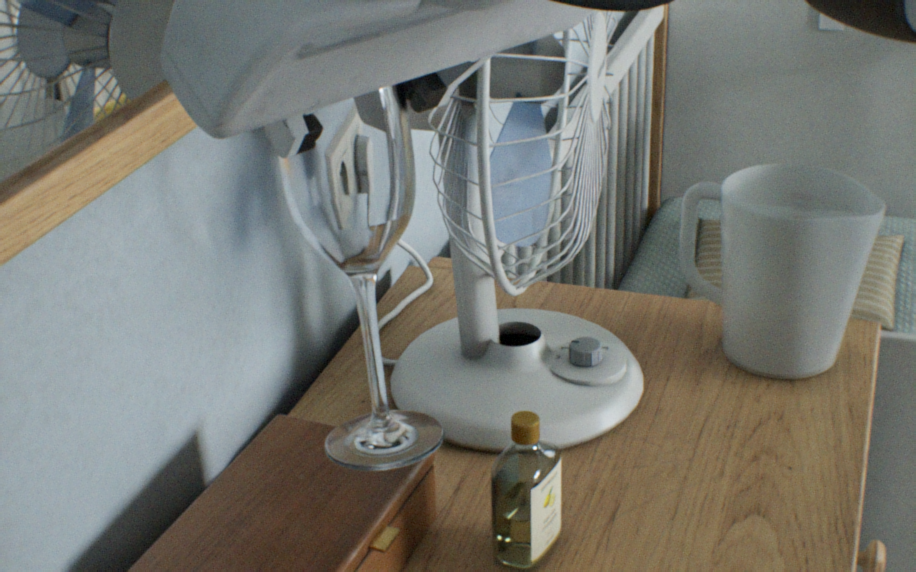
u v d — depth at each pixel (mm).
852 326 1209
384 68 501
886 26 368
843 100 2415
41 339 797
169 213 923
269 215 1075
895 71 2362
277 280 1105
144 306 906
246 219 1037
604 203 2153
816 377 1133
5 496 781
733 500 983
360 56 482
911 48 2335
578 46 2040
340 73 484
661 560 925
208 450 1022
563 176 1901
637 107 2375
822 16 2353
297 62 459
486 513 980
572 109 1898
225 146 989
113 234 858
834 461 1022
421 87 574
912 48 2334
